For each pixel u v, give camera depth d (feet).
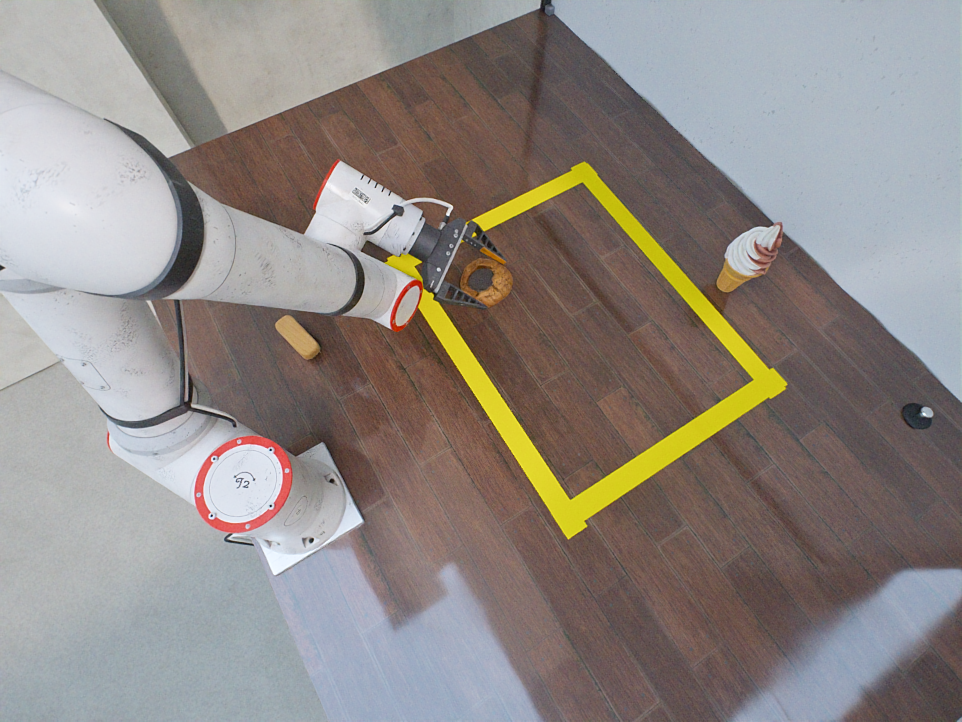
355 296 1.827
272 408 2.874
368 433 2.821
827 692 2.351
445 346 3.037
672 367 2.997
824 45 2.647
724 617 2.472
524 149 3.669
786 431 2.847
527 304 3.158
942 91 2.317
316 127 3.737
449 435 2.821
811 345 3.063
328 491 2.474
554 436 2.824
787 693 2.348
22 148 0.919
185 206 1.061
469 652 2.403
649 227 3.402
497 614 2.468
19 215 0.928
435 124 3.760
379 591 2.504
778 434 2.840
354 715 2.299
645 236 3.372
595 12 3.891
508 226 3.395
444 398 2.907
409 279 2.231
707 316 3.135
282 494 1.970
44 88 3.737
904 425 2.868
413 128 3.742
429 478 2.726
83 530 5.142
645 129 3.759
